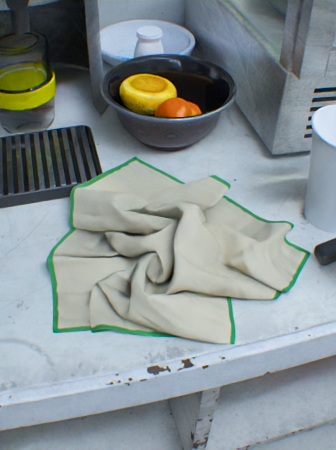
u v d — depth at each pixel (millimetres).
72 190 557
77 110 724
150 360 439
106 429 750
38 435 736
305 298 492
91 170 594
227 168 635
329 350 490
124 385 427
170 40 870
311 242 547
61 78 793
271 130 623
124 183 607
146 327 461
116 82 658
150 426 756
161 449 729
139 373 431
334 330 466
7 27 751
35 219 561
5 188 593
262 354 454
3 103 623
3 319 464
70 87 772
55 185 599
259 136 688
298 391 803
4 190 591
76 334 456
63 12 744
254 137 686
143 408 778
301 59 521
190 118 576
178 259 458
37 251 527
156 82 663
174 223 510
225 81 652
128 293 476
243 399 793
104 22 893
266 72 606
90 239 540
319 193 528
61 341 450
